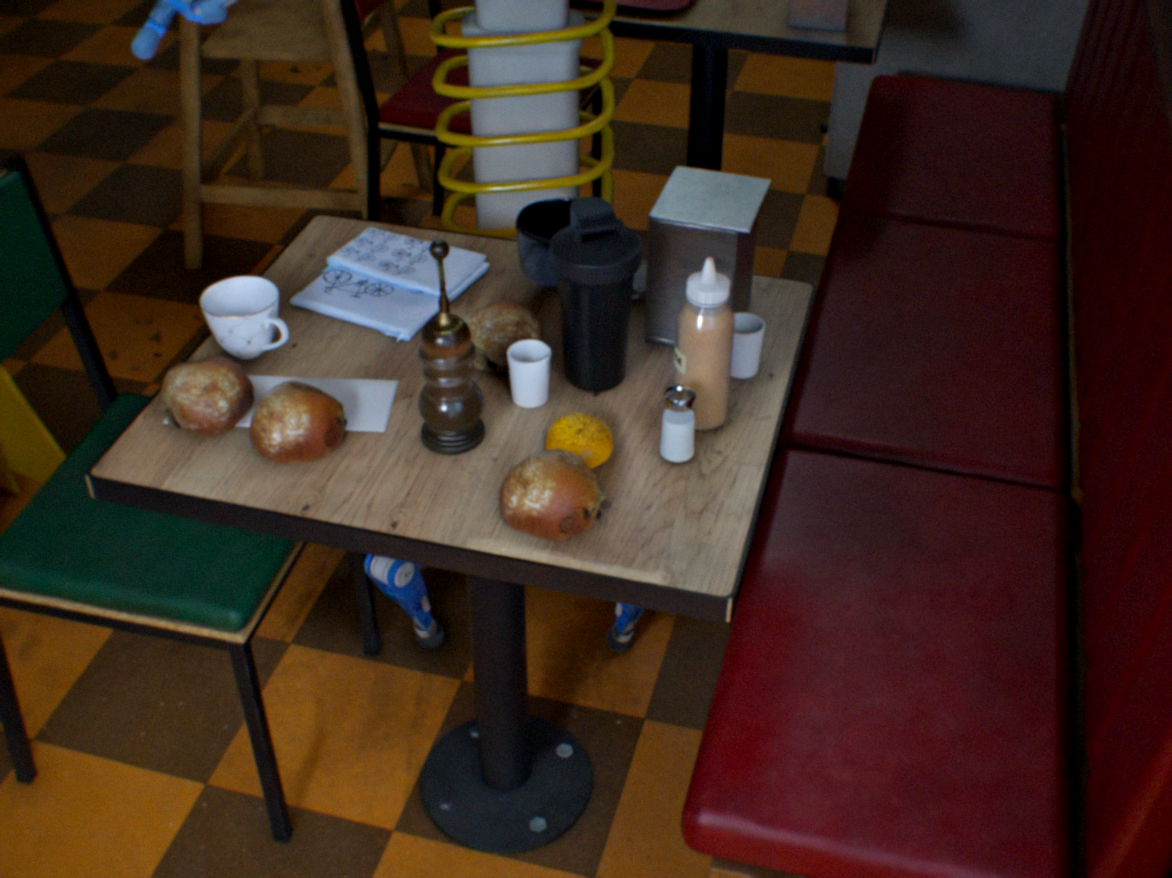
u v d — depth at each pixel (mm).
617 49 4308
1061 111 3210
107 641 2256
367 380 1556
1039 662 1608
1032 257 2370
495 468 1433
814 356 2120
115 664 2215
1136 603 1399
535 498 1324
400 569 2040
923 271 2327
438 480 1417
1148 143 1860
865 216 2510
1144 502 1461
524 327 1558
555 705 2156
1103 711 1434
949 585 1713
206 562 1729
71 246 3304
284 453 1422
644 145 3754
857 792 1458
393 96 2877
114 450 1453
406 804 2001
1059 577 1728
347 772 2046
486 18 1887
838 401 2025
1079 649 1727
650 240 1539
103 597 1696
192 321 3036
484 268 1740
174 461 1439
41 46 4346
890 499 1846
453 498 1394
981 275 2318
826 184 3578
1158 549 1360
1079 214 2348
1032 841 1406
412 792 2018
